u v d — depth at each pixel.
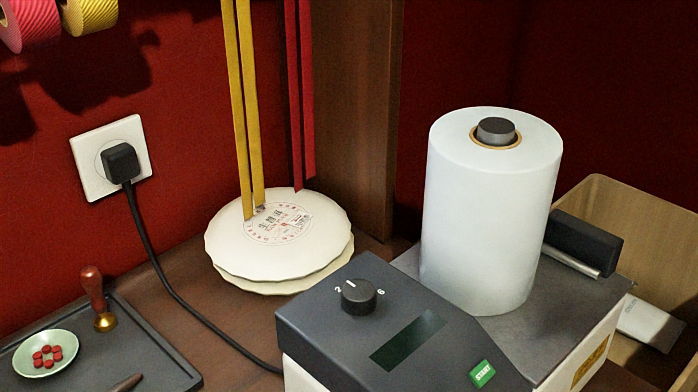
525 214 0.536
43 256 0.753
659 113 1.187
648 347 1.116
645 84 1.183
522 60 1.348
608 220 1.184
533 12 1.284
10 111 0.658
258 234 0.827
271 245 0.809
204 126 0.842
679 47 1.114
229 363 0.723
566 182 1.397
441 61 1.166
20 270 0.740
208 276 0.839
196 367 0.719
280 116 0.934
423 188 1.306
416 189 1.289
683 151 1.185
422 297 0.571
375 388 0.493
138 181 0.804
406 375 0.502
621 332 1.127
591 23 1.208
